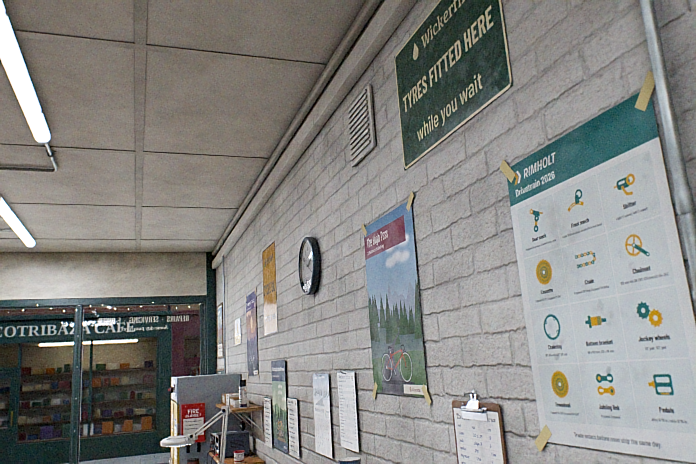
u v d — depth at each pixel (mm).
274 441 3569
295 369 3178
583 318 1127
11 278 5835
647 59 997
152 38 2305
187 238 5792
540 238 1250
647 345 984
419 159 1806
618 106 1051
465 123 1554
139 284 6212
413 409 1826
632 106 1021
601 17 1097
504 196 1382
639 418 997
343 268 2466
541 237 1247
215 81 2681
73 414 5754
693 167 911
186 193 4332
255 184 4127
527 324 1287
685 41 928
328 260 2661
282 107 2995
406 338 1866
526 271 1293
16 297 5812
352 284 2360
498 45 1408
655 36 952
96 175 3823
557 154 1202
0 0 1963
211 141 3379
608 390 1064
